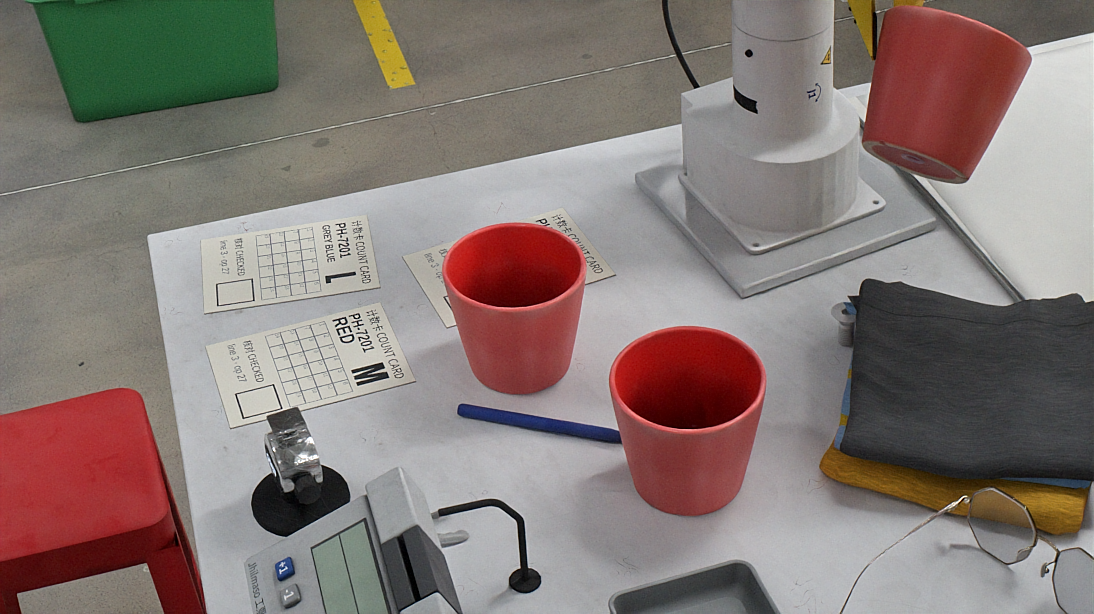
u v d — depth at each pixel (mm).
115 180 3336
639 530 1196
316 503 1268
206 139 3398
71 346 2937
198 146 3382
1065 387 1170
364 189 3161
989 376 1197
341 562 1120
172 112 3504
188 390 1417
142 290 3032
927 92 1148
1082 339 1201
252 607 1138
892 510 1159
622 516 1210
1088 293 1276
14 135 3540
